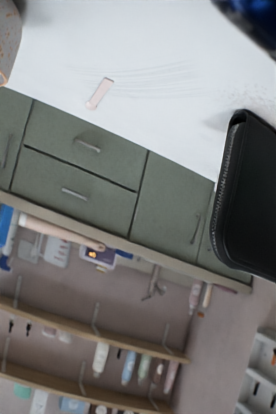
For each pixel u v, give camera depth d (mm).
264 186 287
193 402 1794
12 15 224
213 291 1913
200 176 1505
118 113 421
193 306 1937
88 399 1702
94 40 268
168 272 1991
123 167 1397
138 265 1934
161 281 1998
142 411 1798
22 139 1287
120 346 1750
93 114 457
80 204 1346
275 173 291
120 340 1795
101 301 1891
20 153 1269
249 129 280
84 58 306
